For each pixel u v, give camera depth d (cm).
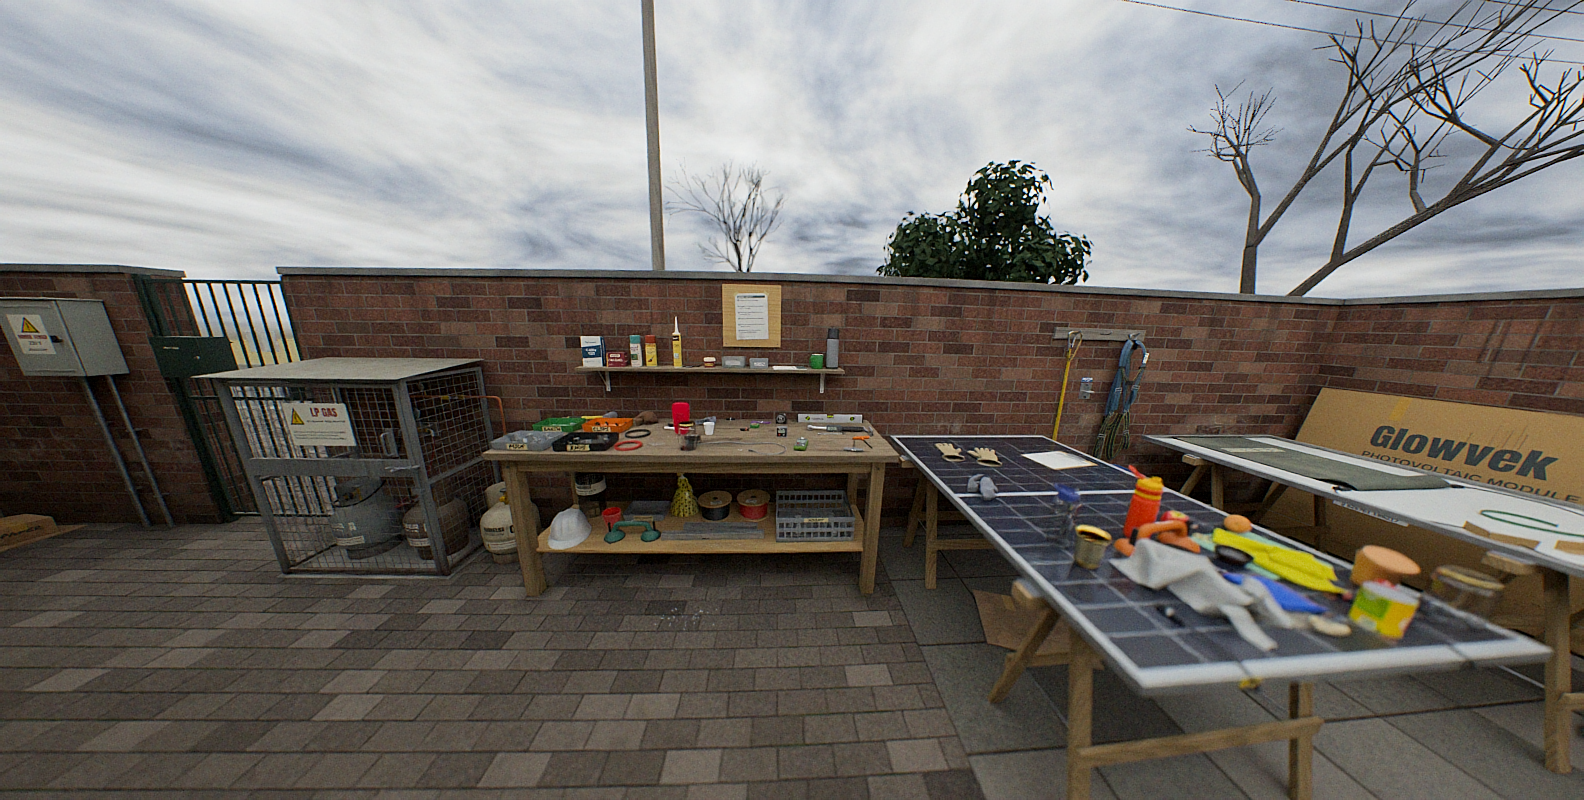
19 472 222.9
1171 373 250.5
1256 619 85.3
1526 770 111.5
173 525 233.8
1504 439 179.9
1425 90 337.0
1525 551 112.4
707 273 217.3
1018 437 237.6
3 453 219.5
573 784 109.3
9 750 108.1
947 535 255.4
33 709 120.2
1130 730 127.0
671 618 177.3
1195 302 239.4
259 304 211.6
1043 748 122.1
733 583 203.8
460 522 218.9
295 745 115.0
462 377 225.1
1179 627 83.2
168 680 133.3
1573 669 147.1
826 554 232.4
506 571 205.8
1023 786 111.0
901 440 227.3
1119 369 237.2
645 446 180.0
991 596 194.4
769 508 237.3
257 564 201.0
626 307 221.1
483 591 189.4
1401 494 160.7
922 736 125.9
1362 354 235.6
